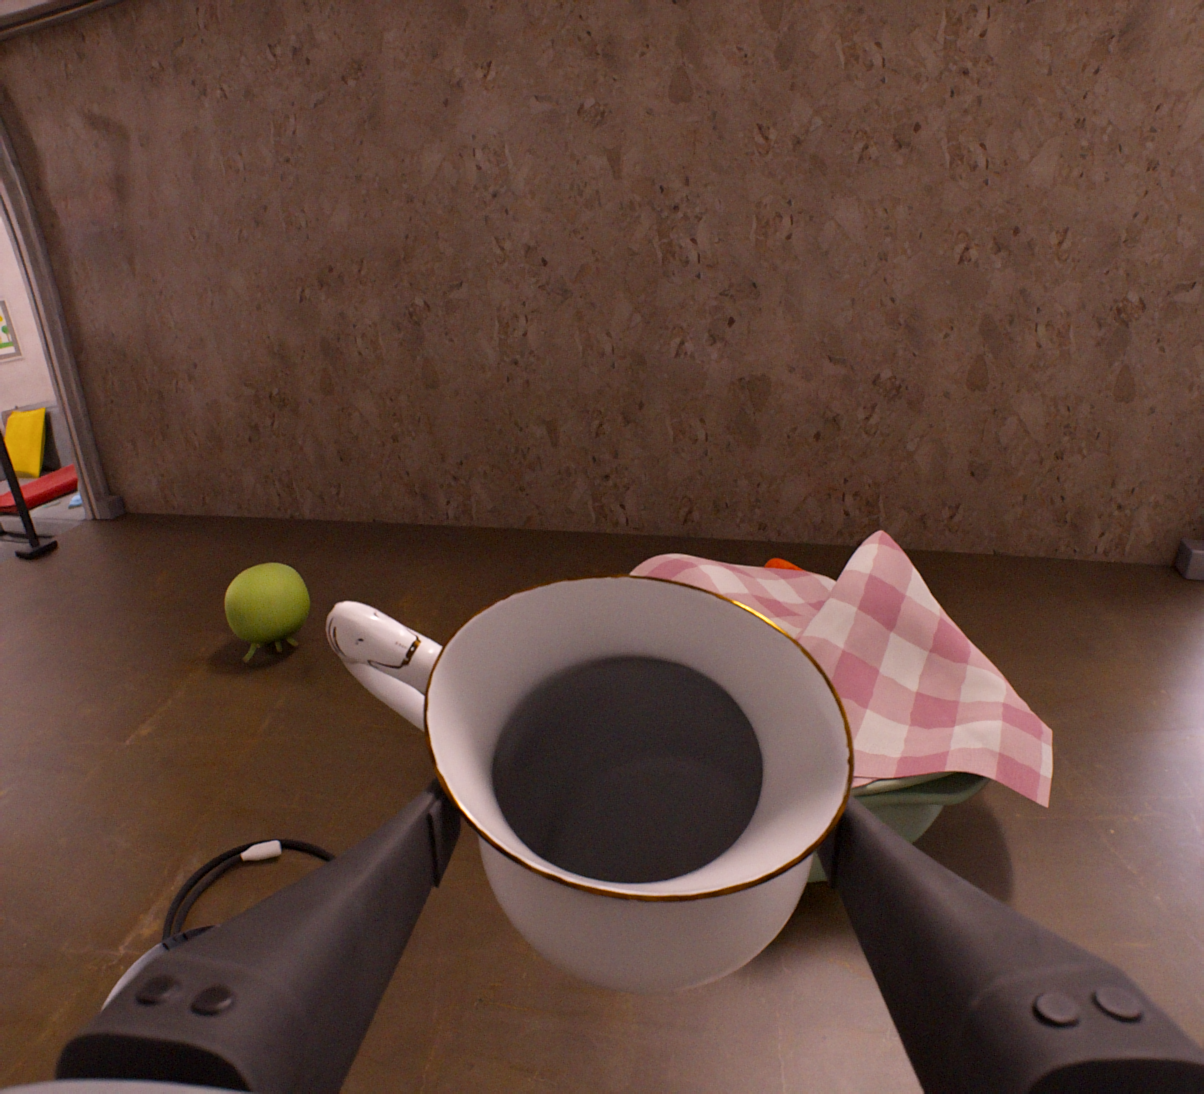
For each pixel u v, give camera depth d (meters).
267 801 0.494
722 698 0.214
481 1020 0.330
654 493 0.880
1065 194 0.597
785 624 0.456
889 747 0.372
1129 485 0.692
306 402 0.981
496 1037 0.320
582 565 0.838
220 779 0.516
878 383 0.745
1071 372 0.669
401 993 0.345
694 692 0.220
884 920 0.092
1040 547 0.756
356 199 0.830
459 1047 0.314
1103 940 0.321
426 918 0.395
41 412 3.389
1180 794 0.405
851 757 0.120
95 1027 0.055
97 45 0.837
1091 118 0.560
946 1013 0.068
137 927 0.377
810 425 0.788
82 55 0.850
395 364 0.913
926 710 0.392
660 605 0.150
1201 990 0.290
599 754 0.242
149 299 0.996
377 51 0.738
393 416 0.947
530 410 0.884
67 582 0.921
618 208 0.749
